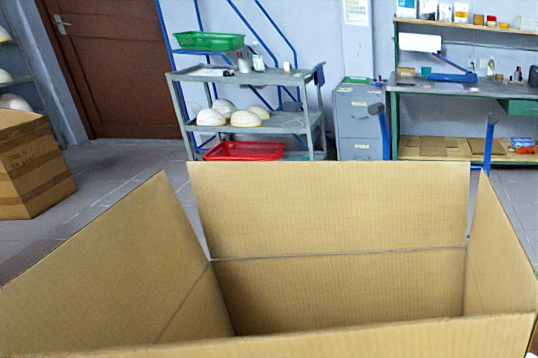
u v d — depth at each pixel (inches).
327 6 127.24
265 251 25.47
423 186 26.73
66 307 14.31
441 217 28.00
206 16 120.44
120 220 17.68
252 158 107.22
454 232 28.77
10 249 78.44
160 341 19.12
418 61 142.41
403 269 29.02
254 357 12.05
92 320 15.35
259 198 24.03
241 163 22.94
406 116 151.07
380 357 13.64
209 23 121.52
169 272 20.55
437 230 28.33
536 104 131.04
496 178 141.92
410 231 27.78
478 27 131.08
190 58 124.80
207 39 116.46
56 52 119.41
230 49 111.25
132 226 18.39
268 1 122.59
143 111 134.96
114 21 120.32
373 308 30.06
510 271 19.45
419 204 27.17
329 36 131.66
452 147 145.29
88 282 15.45
